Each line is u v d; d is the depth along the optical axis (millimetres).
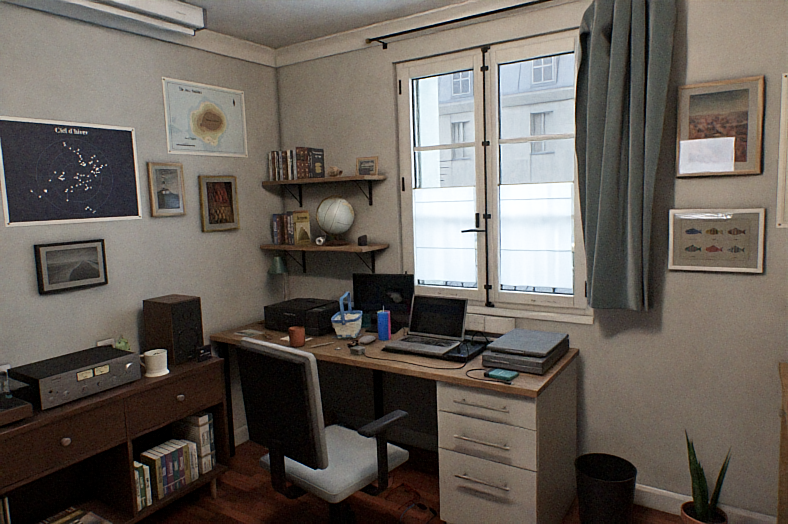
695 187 2309
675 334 2414
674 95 2314
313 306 3107
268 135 3503
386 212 3189
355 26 3025
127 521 2324
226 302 3259
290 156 3281
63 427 2087
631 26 2303
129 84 2708
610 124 2301
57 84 2426
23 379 2156
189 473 2625
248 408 2100
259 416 2058
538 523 2173
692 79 2271
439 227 3018
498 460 2218
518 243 2776
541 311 2787
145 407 2373
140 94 2758
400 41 3011
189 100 2997
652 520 2447
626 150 2354
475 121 2845
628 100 2355
